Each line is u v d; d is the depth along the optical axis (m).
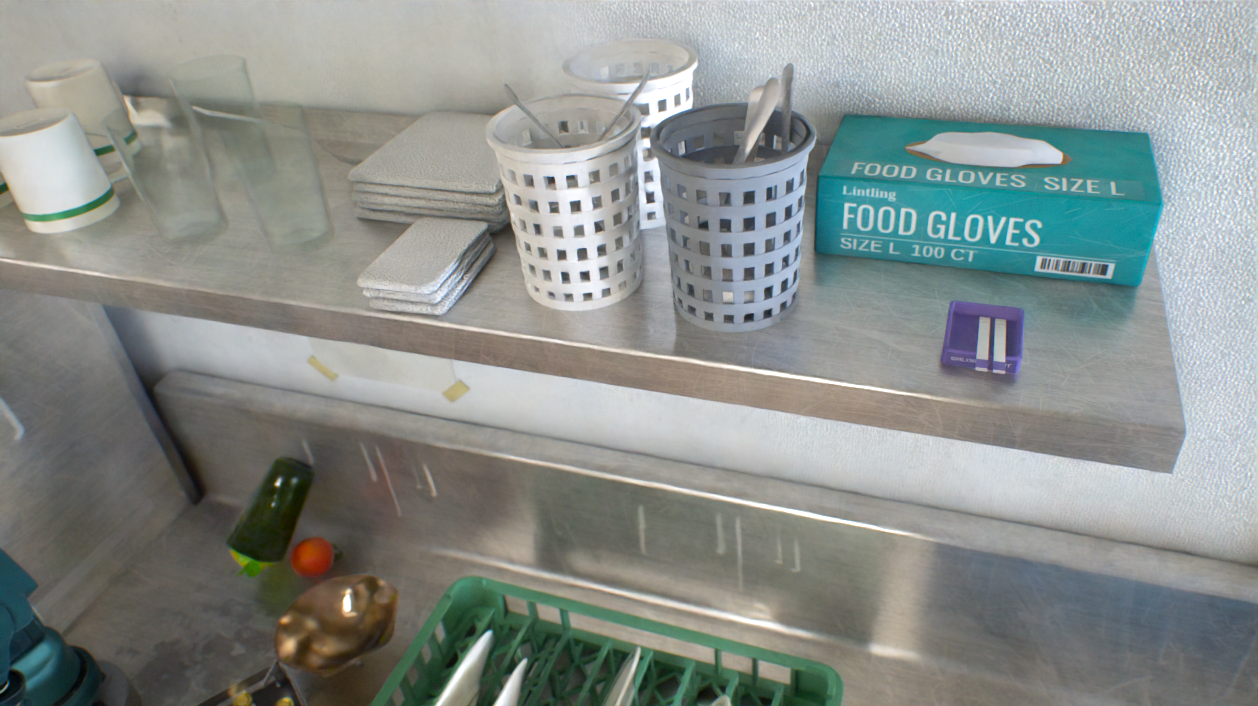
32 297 1.155
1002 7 0.724
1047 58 0.735
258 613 1.274
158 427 1.395
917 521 1.033
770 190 0.692
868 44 0.774
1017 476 0.991
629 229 0.688
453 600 1.160
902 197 0.697
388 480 1.287
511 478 1.195
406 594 1.283
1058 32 0.722
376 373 1.234
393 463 1.259
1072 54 0.728
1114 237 0.662
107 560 1.319
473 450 1.189
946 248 0.710
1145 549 0.980
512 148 0.631
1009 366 0.604
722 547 1.140
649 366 0.662
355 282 0.763
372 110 0.981
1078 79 0.737
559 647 1.095
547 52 0.875
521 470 1.179
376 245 0.813
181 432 1.387
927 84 0.778
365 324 0.734
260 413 1.291
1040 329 0.646
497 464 1.187
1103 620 1.006
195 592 1.312
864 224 0.720
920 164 0.713
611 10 0.829
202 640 1.243
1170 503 0.948
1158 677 1.030
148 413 1.374
